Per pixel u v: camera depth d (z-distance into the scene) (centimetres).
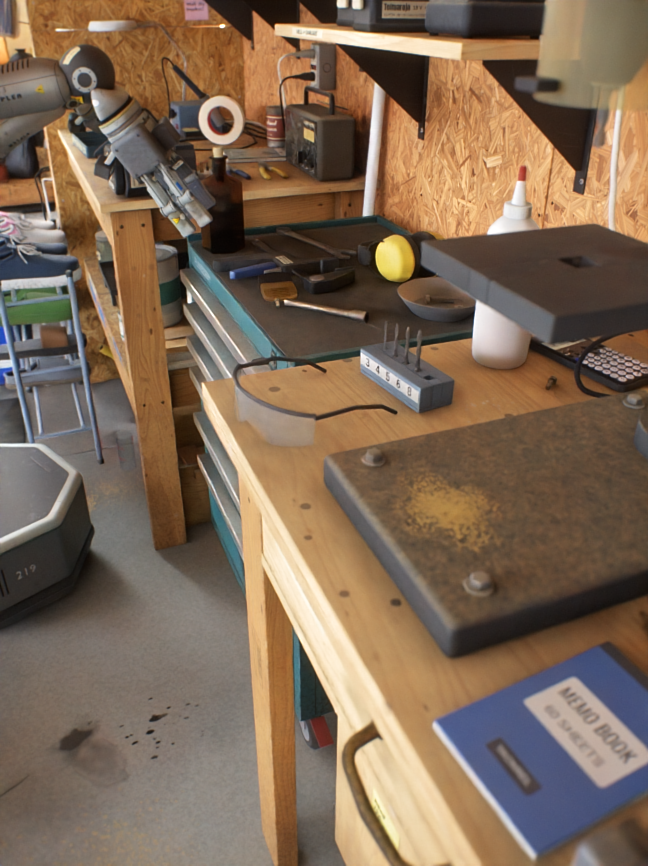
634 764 44.0
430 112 146.2
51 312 243.2
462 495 63.4
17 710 155.9
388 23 105.7
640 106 97.1
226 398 85.6
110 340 211.4
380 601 57.3
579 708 47.6
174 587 189.3
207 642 173.3
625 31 44.7
